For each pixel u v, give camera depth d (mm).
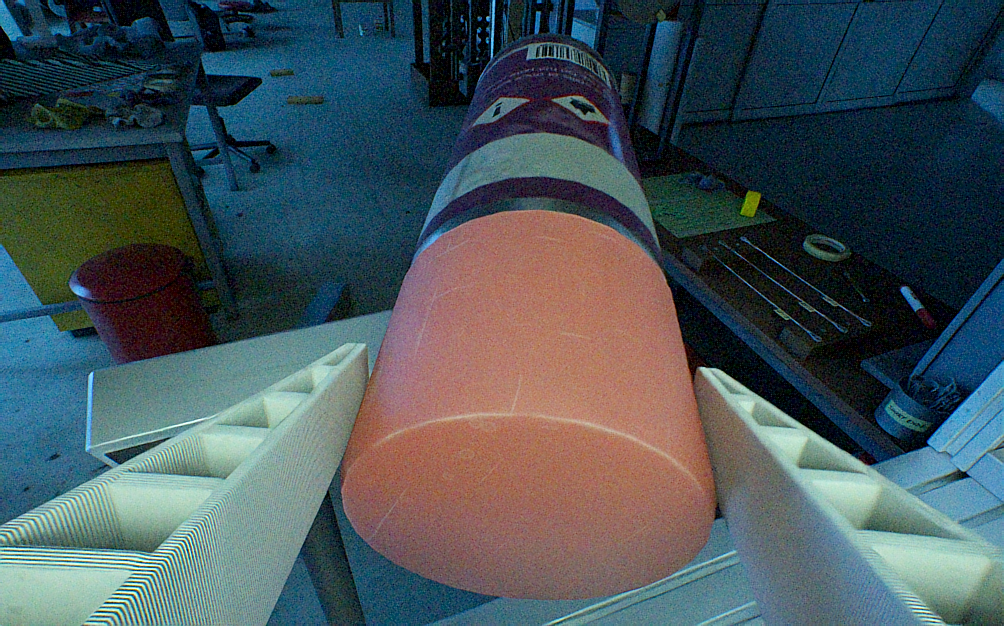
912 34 4516
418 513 84
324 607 255
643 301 91
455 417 69
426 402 71
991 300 747
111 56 2206
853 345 963
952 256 2740
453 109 4255
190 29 6101
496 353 74
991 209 3216
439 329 82
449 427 69
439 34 4191
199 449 65
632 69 3082
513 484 76
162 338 1597
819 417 1806
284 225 2656
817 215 3048
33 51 2182
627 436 68
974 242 2872
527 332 77
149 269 1538
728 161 3651
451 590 1294
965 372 794
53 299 1810
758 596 68
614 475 72
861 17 4187
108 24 2320
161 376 152
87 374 1798
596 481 73
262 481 60
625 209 115
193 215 1760
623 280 92
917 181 3522
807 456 73
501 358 73
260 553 61
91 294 1461
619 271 94
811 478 62
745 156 3744
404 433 72
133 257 1569
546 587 99
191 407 148
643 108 3146
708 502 77
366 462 77
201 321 1714
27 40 2195
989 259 2731
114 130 1569
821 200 3215
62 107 1565
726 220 1341
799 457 74
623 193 121
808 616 57
